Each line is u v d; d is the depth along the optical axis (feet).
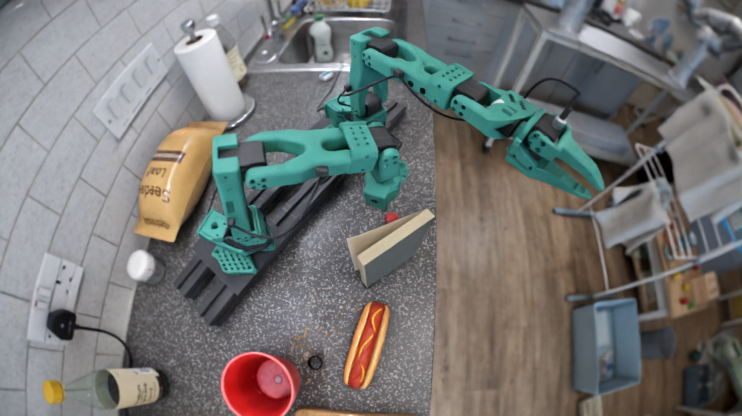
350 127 0.913
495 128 0.821
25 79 0.445
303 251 1.567
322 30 2.822
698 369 2.968
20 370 0.382
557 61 5.164
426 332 1.387
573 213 5.071
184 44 1.361
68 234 0.848
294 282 1.480
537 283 4.476
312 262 1.540
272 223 1.475
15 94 0.415
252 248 1.159
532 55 3.435
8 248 0.466
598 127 5.057
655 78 2.993
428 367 1.299
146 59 1.195
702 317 3.936
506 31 4.766
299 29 2.821
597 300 4.309
